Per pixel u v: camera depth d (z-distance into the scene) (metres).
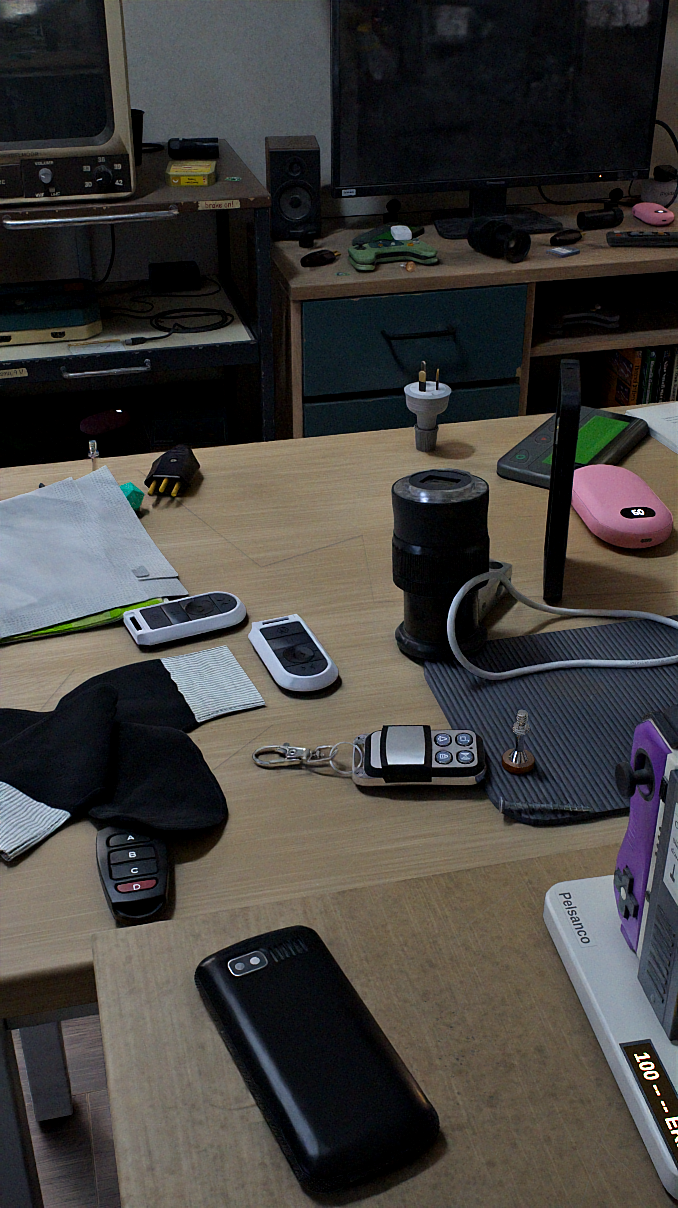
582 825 0.708
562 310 2.528
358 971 0.566
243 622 0.887
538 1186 0.477
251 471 1.092
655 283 2.764
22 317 2.229
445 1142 0.493
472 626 0.842
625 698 0.802
